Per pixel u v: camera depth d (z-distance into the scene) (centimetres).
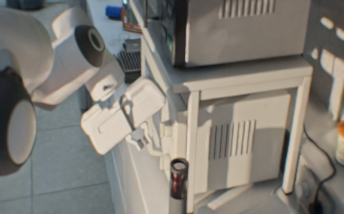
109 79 102.0
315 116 142.6
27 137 56.4
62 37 93.0
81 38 91.5
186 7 105.4
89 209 258.8
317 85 149.2
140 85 103.8
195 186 131.2
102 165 289.7
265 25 113.4
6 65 59.2
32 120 57.7
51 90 93.1
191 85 109.8
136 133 157.8
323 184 120.6
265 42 115.5
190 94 111.8
